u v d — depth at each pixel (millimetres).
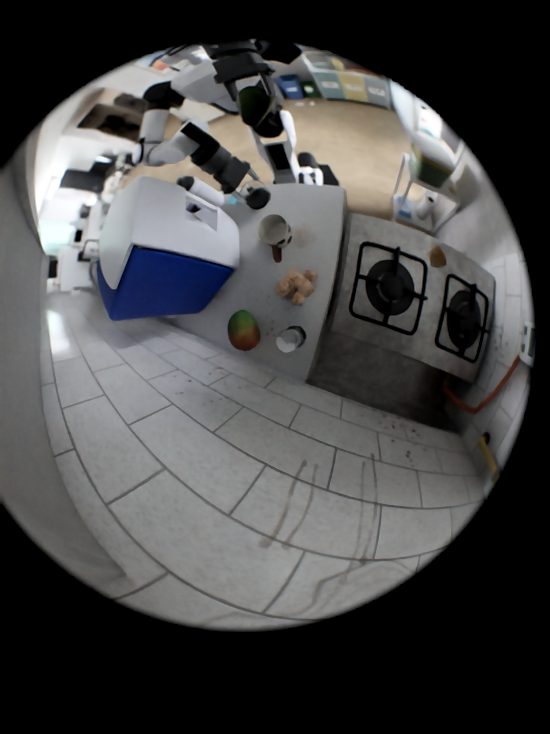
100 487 116
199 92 167
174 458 201
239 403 359
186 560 71
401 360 481
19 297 110
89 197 2917
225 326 633
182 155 265
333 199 380
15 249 65
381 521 100
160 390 342
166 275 386
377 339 415
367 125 568
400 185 689
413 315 347
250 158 1279
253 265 544
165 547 80
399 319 373
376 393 469
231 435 269
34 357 200
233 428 286
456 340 264
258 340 522
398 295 349
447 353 288
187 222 355
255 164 1272
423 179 288
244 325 506
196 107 999
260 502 159
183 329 752
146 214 267
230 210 554
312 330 481
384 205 829
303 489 179
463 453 133
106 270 332
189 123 188
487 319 170
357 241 401
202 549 89
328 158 932
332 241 411
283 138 1055
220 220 454
